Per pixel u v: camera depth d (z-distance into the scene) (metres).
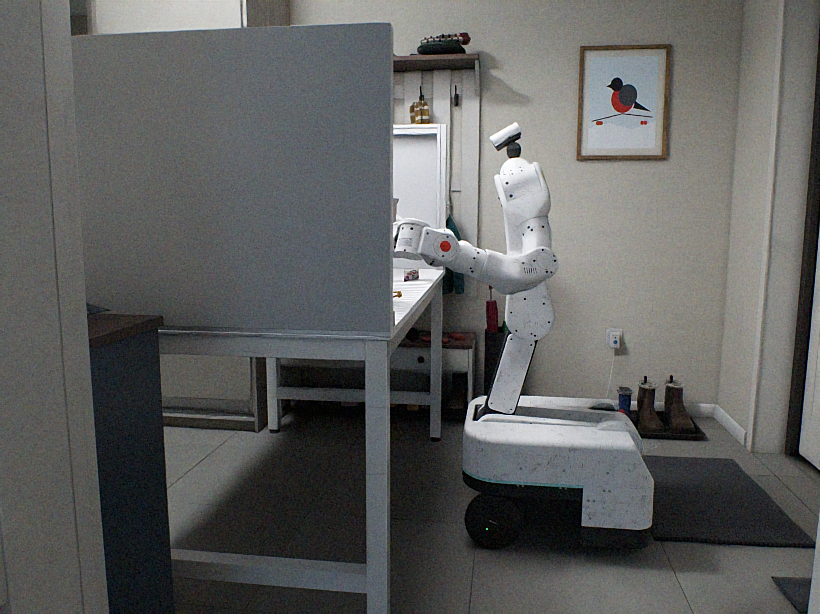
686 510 2.367
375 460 1.502
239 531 2.220
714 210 3.341
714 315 3.413
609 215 3.421
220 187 1.443
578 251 3.470
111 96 1.447
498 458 2.044
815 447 2.723
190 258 1.476
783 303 2.854
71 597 0.863
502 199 1.899
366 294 1.434
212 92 1.416
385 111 1.374
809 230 2.754
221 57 1.403
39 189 0.788
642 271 3.436
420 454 2.946
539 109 3.398
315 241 1.432
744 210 3.137
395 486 2.598
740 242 3.183
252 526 2.257
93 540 0.990
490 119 3.441
